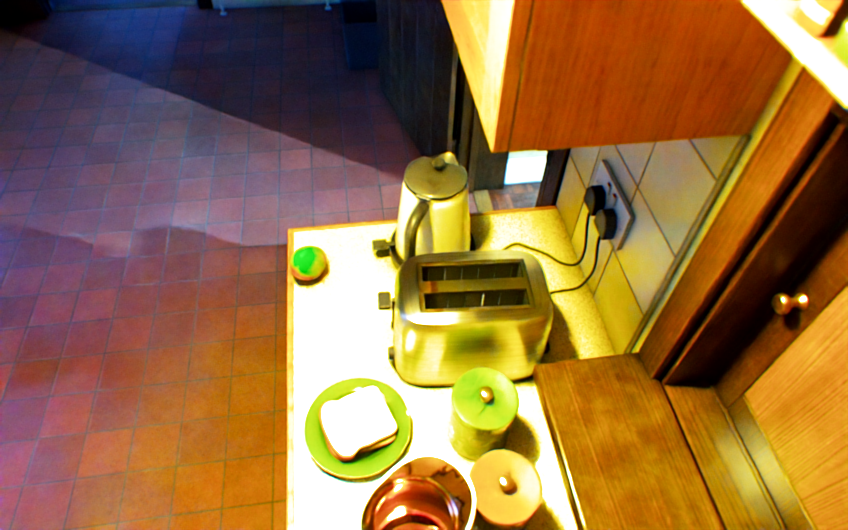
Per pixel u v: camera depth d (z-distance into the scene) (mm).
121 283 2321
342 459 948
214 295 2294
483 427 869
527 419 1023
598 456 880
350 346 1109
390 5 2635
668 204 869
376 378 1067
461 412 884
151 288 2309
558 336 1133
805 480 777
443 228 1112
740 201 692
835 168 606
